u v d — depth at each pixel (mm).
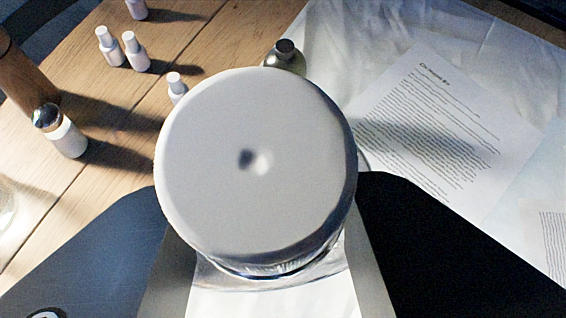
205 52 590
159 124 542
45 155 522
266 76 68
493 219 495
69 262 83
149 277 78
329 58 588
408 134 540
